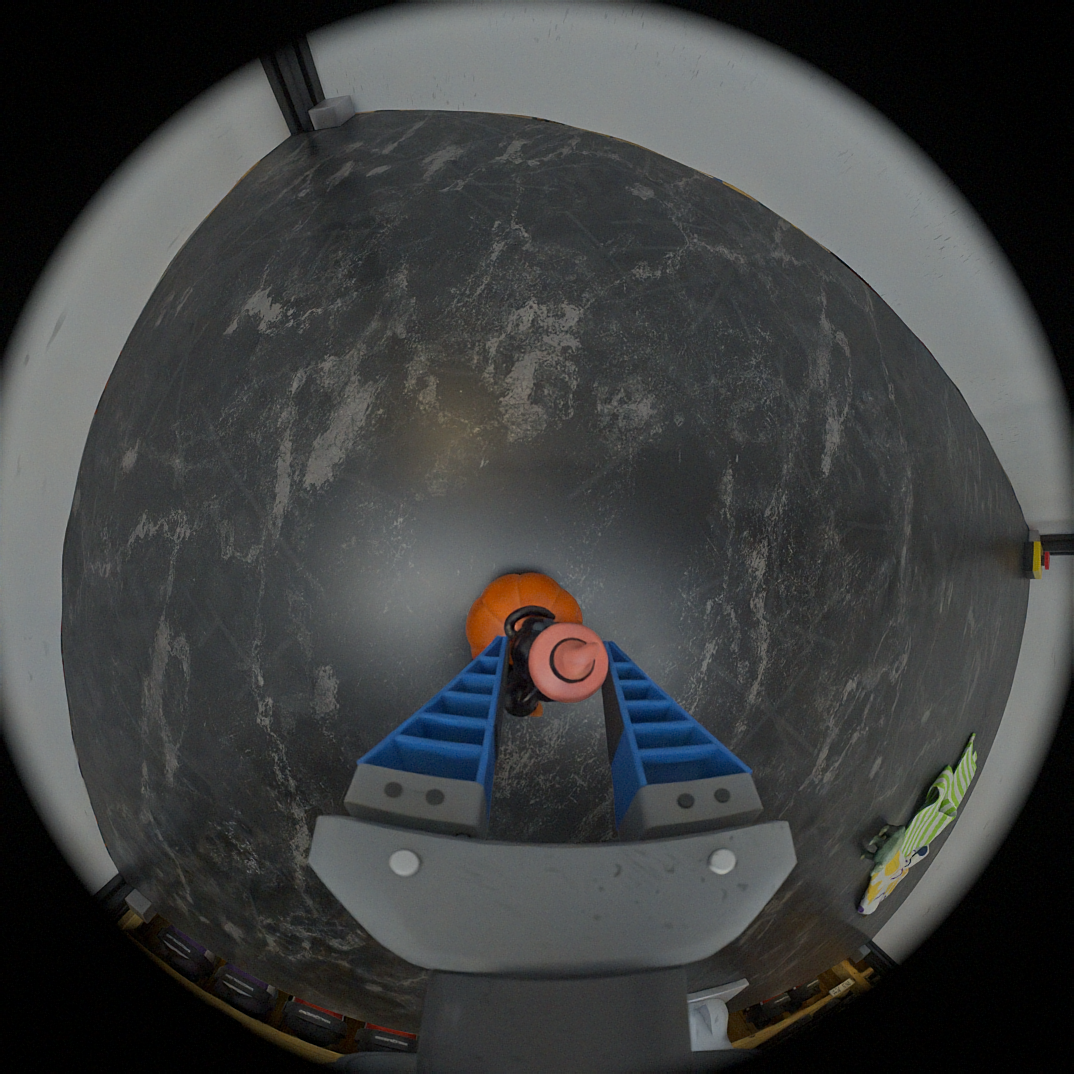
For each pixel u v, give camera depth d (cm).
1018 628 29.4
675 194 22.6
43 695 12.7
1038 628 25.3
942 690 24.9
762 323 22.8
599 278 21.7
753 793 7.2
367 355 20.5
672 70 11.5
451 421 20.8
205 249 19.1
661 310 22.0
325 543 20.1
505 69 15.1
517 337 21.2
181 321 19.0
